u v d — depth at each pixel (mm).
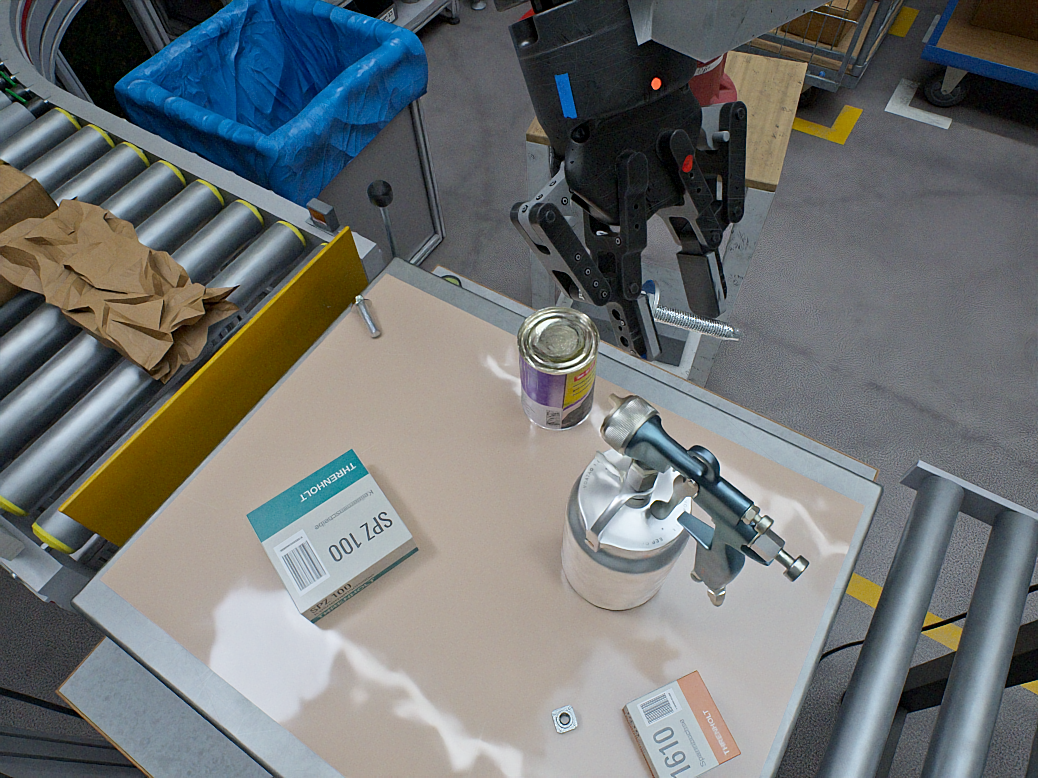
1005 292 1803
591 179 303
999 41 2057
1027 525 620
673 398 706
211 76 1563
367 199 1628
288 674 578
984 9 2057
